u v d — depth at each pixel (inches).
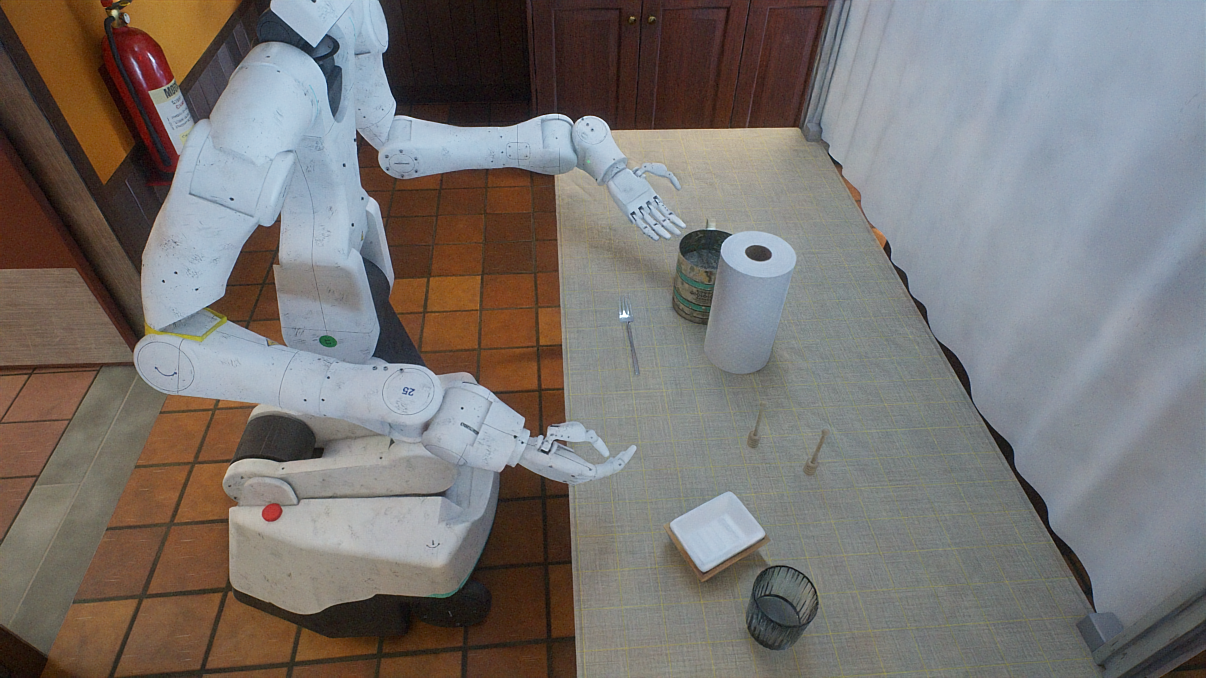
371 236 48.45
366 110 48.41
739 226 62.76
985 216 46.68
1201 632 31.12
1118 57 35.99
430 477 59.13
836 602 38.11
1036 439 42.77
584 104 113.78
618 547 40.08
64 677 63.16
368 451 63.94
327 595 60.27
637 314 54.12
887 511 42.25
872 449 45.51
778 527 41.27
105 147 76.95
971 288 48.80
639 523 41.21
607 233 61.48
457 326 96.74
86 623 66.61
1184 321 32.84
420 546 57.00
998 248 45.90
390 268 51.75
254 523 58.20
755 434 44.62
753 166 70.14
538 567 71.84
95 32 76.32
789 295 56.20
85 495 76.45
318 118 35.89
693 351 51.43
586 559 39.50
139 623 66.75
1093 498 38.49
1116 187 35.79
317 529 57.84
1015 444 45.59
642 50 108.35
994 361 46.33
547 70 109.09
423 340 94.63
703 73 112.05
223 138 30.06
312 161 38.73
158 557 71.60
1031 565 39.99
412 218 114.51
